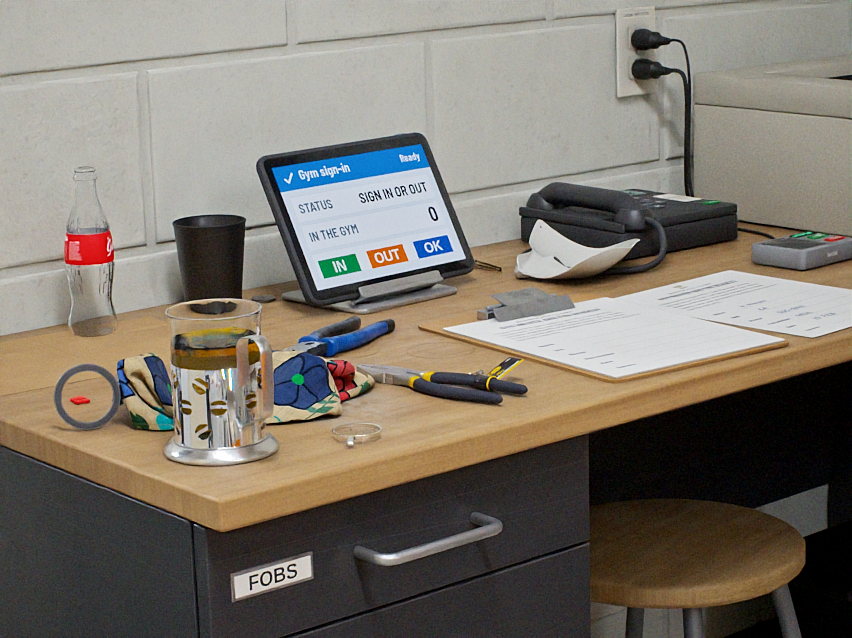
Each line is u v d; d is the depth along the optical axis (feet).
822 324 6.907
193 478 5.408
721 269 7.887
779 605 7.843
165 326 7.208
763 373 6.509
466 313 7.267
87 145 7.295
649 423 9.322
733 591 7.289
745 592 7.311
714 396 6.376
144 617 5.610
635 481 9.318
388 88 8.129
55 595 5.990
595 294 7.511
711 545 7.661
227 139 7.676
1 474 6.129
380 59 8.083
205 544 5.317
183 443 5.569
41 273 7.262
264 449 5.575
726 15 9.319
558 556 6.152
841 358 6.756
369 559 5.584
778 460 9.952
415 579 5.797
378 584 5.711
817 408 10.089
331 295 7.279
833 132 8.390
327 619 5.612
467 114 8.414
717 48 9.310
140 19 7.361
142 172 7.463
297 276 7.243
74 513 5.818
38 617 6.098
